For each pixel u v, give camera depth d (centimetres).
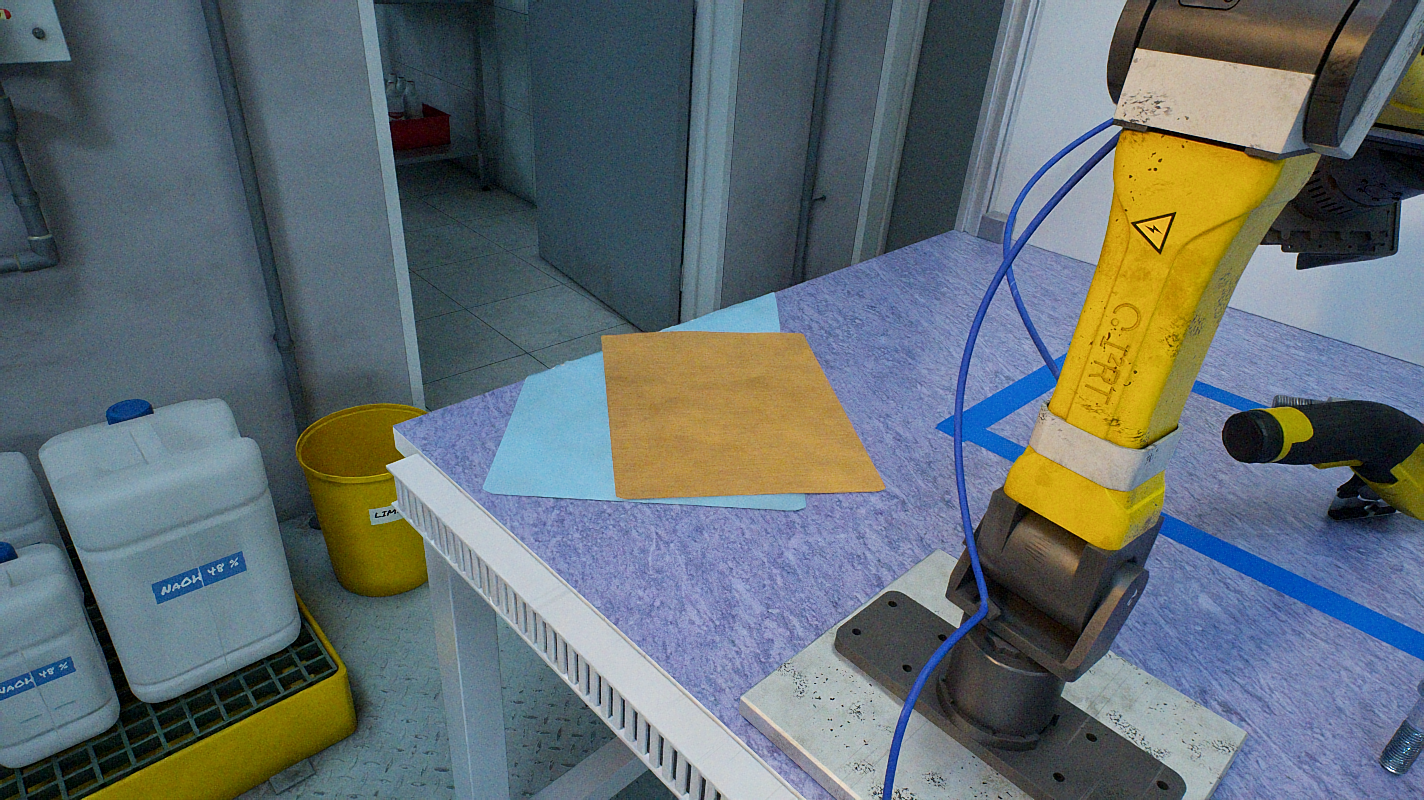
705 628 59.8
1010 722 49.0
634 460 76.3
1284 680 59.2
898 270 120.4
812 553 67.3
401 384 202.6
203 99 152.9
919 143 249.0
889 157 252.8
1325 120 32.8
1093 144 121.5
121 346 160.7
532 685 161.6
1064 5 118.7
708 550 66.9
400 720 153.5
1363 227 65.7
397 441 79.4
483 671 93.2
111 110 145.2
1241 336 107.7
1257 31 33.2
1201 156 35.8
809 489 74.1
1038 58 123.3
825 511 72.0
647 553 66.1
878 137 246.0
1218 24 34.1
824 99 247.0
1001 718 49.0
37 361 153.2
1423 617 65.6
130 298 158.4
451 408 82.4
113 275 155.1
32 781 126.1
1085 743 50.4
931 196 251.2
